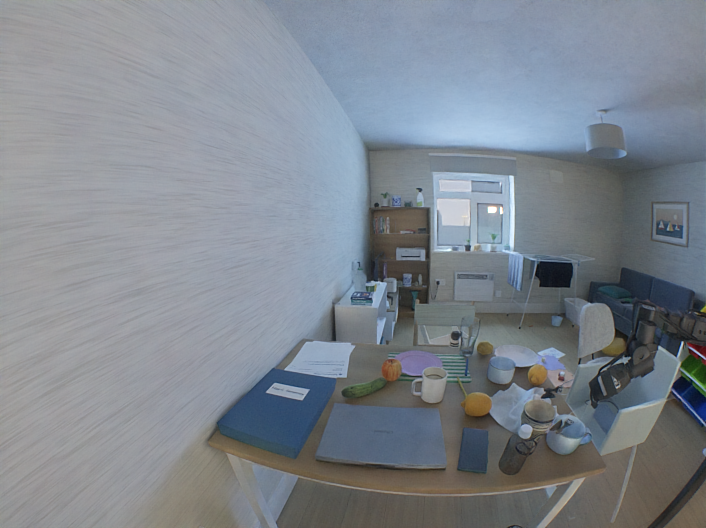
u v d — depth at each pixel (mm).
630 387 611
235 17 556
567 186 2777
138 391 423
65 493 186
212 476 603
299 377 871
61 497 174
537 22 586
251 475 676
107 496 272
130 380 407
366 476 506
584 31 477
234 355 777
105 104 289
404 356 1045
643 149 1331
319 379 857
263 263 950
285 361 1072
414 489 458
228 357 746
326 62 1257
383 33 959
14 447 128
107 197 351
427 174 3337
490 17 677
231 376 756
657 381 455
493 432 582
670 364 402
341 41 1041
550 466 409
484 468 463
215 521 561
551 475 383
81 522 186
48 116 185
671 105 488
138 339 439
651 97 586
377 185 3550
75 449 246
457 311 1452
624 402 626
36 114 161
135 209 421
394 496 1038
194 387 594
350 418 688
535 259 2613
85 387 302
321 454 557
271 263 1008
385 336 2551
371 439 601
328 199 1700
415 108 1950
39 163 198
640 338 284
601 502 572
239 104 706
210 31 483
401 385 870
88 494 233
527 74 1073
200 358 626
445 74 1322
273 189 991
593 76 780
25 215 194
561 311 3185
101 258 353
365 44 1069
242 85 699
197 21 422
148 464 403
